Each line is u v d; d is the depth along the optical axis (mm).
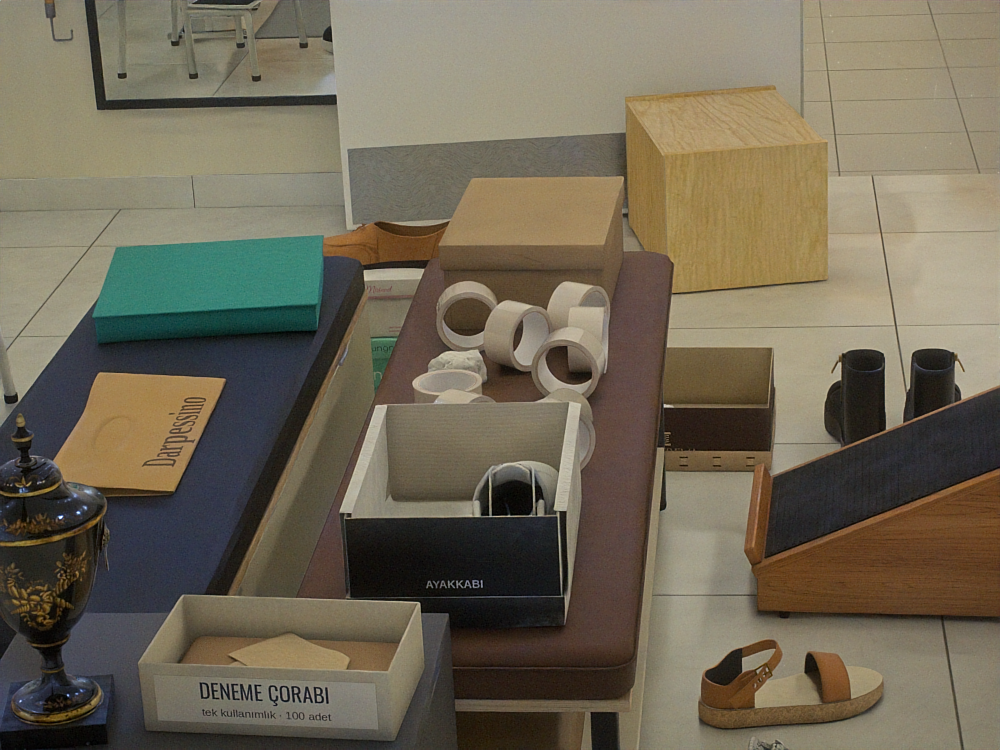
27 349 4935
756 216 5007
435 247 4198
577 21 5403
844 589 3617
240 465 3161
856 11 7399
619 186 3777
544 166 5520
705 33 5424
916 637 3574
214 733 2352
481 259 3546
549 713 2926
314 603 2449
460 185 5528
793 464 4193
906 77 6625
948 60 6777
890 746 3284
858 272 5124
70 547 2266
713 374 4433
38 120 5778
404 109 5460
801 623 3634
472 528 2646
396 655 2325
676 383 4449
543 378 3309
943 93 6448
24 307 5184
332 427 3655
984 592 3584
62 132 5783
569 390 3238
